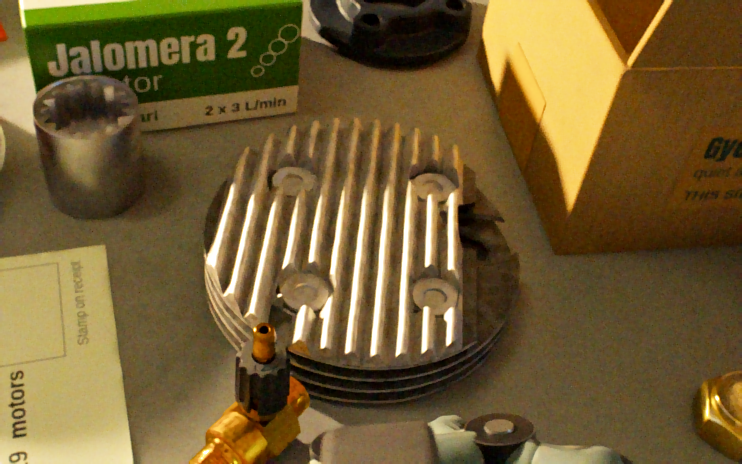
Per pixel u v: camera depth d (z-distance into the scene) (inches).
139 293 15.89
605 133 15.42
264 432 13.28
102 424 14.03
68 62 16.95
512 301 15.60
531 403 15.21
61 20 16.43
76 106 16.89
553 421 15.01
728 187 16.94
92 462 13.59
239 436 13.14
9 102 18.91
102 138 15.69
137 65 17.48
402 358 13.91
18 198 17.10
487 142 19.69
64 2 16.82
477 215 16.95
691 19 13.43
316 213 15.70
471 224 17.17
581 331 16.38
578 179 16.32
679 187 16.71
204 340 15.36
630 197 16.72
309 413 14.62
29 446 13.65
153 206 17.34
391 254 15.43
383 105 20.17
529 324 16.36
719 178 16.71
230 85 18.52
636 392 15.60
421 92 20.64
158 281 16.12
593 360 15.97
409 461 4.20
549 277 17.20
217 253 14.77
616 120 15.24
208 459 13.00
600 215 16.95
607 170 16.09
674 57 14.23
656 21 13.44
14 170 17.59
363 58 20.88
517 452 6.62
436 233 15.78
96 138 15.63
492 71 20.66
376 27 20.43
